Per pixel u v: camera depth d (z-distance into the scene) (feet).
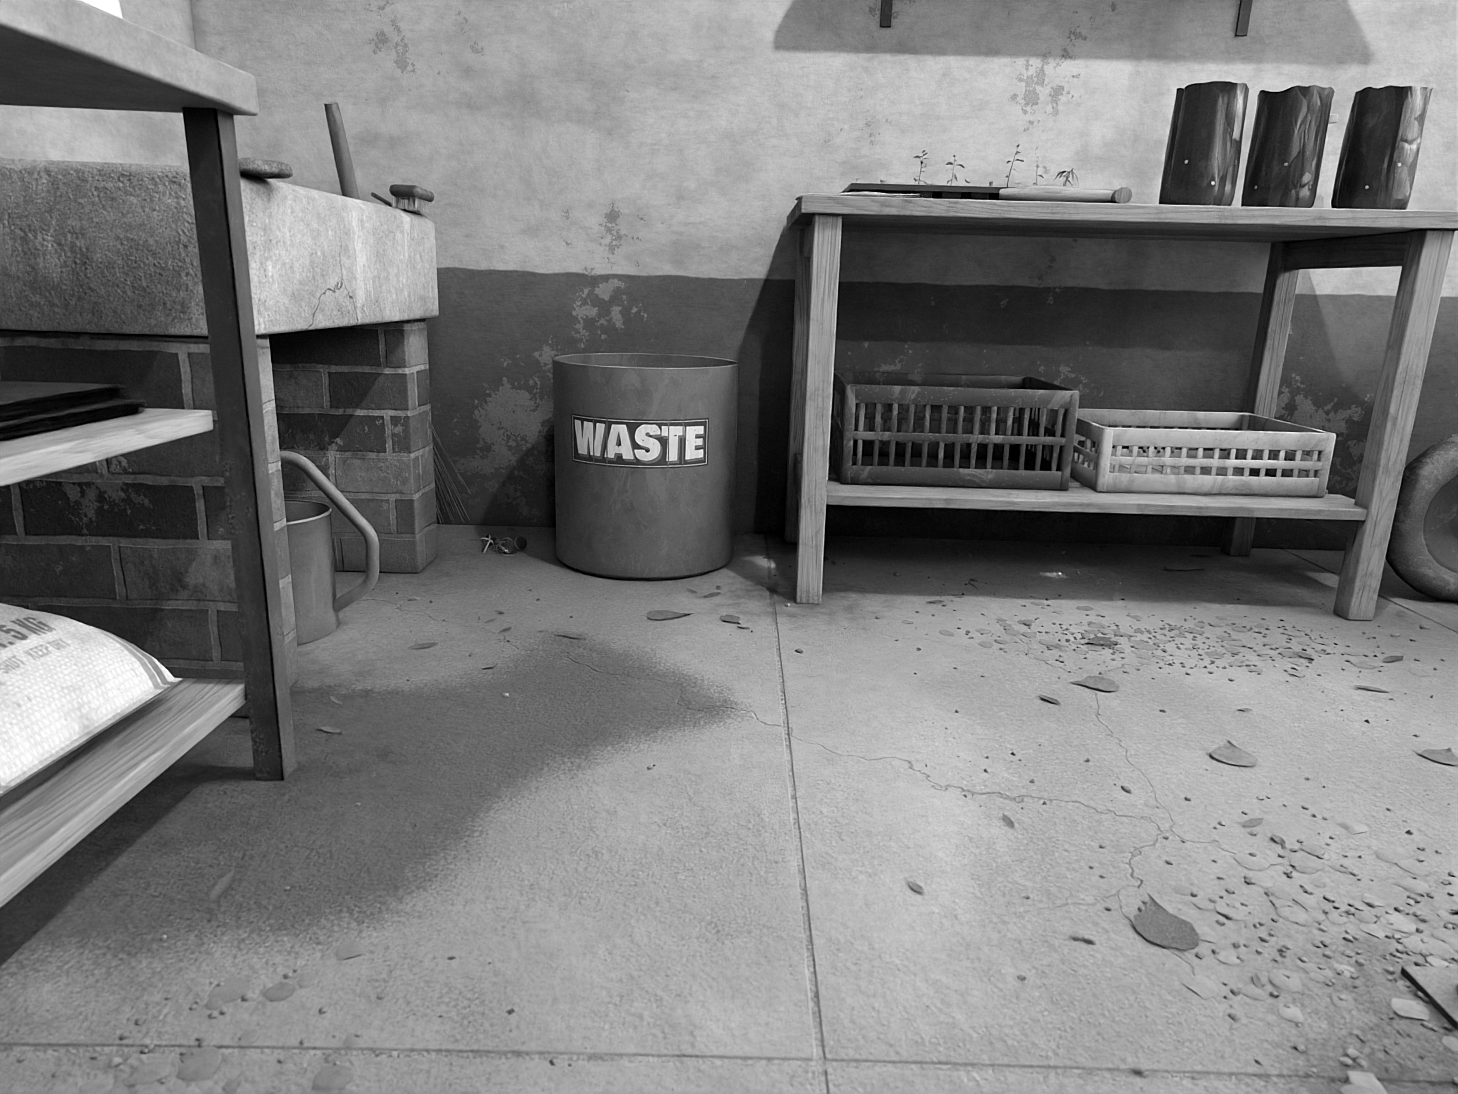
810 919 3.163
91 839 3.499
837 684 5.039
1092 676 5.222
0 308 3.967
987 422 7.383
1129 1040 2.701
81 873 3.304
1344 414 7.793
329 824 3.628
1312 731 4.673
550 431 7.843
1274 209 5.632
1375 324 7.616
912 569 7.160
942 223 6.202
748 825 3.699
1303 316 7.601
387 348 6.293
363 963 2.906
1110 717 4.751
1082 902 3.300
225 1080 2.482
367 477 6.508
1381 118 5.734
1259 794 4.062
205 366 4.054
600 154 7.314
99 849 3.440
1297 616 6.366
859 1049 2.635
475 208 7.414
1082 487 6.581
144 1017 2.672
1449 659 5.684
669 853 3.503
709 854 3.504
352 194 6.498
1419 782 4.214
